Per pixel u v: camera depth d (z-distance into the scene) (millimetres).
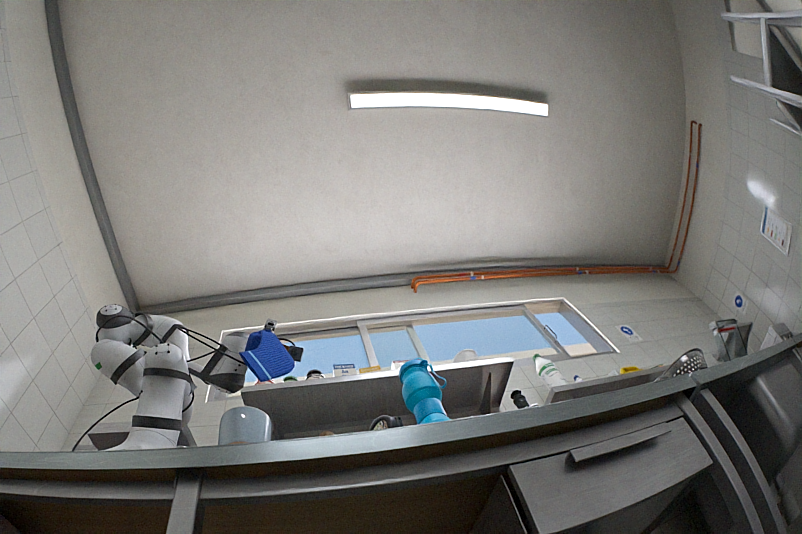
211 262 2292
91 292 1921
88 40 1380
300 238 2208
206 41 1476
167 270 2314
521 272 2184
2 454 568
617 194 1893
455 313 2020
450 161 1891
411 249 2251
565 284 2132
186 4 1328
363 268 2336
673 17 740
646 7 833
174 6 1328
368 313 2096
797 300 654
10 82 1084
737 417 533
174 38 1448
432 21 1383
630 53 1194
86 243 1878
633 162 1718
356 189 2018
